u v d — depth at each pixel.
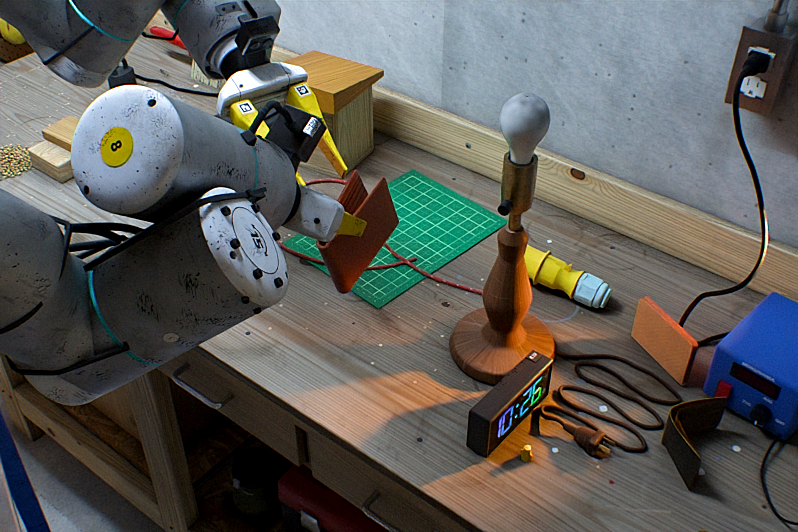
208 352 1.288
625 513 1.075
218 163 0.711
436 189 1.582
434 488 1.104
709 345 1.289
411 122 1.664
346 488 1.305
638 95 1.358
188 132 0.677
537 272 1.354
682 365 1.210
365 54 1.681
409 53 1.609
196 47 1.143
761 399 1.144
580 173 1.475
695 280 1.397
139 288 0.675
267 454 1.833
